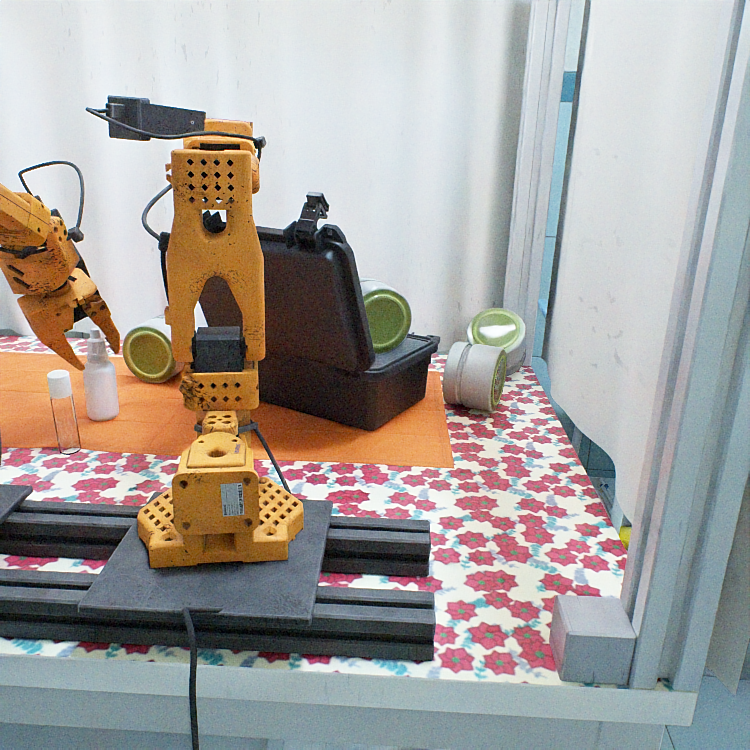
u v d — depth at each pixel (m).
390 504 0.608
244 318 0.488
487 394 0.774
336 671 0.422
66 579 0.448
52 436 0.712
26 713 0.456
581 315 0.764
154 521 0.471
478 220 0.958
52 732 0.967
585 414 0.754
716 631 0.425
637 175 0.639
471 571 0.520
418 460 0.686
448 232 0.966
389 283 0.992
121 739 0.960
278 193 0.957
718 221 0.328
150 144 0.950
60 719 0.456
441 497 0.622
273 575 0.448
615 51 0.676
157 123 0.636
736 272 0.334
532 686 0.418
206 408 0.501
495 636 0.455
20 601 0.429
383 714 0.443
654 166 0.603
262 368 0.791
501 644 0.448
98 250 0.987
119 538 0.511
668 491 0.373
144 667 0.426
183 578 0.442
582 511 0.606
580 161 0.769
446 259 0.977
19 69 0.927
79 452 0.682
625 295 0.667
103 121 0.932
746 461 0.365
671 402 0.383
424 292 0.996
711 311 0.340
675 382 0.379
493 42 0.885
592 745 0.443
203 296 0.734
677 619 0.409
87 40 0.899
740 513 0.402
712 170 0.343
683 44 0.521
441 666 0.428
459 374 0.786
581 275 0.765
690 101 0.497
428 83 0.913
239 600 0.424
